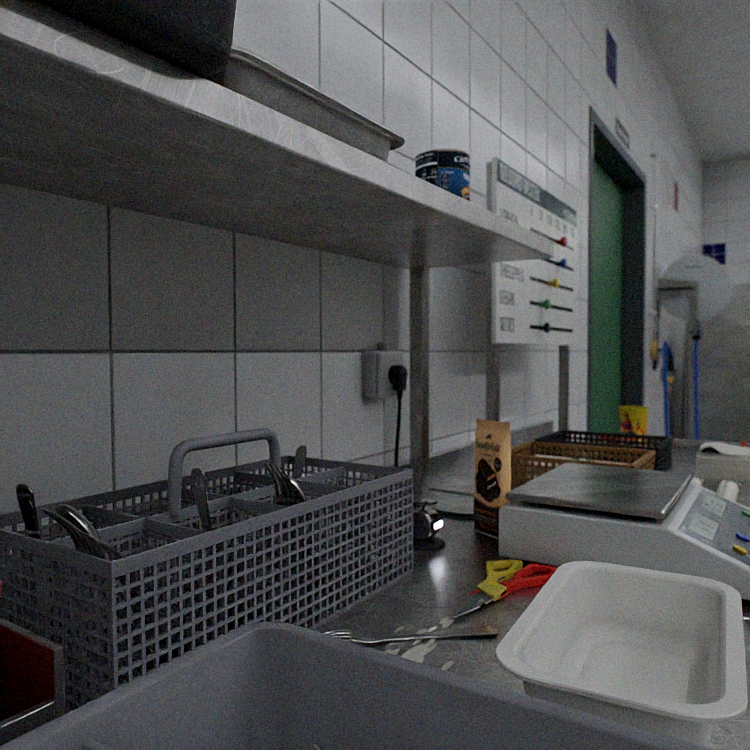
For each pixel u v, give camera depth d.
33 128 0.467
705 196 5.864
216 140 0.498
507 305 1.413
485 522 0.973
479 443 0.974
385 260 1.157
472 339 1.585
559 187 2.164
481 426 0.985
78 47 0.369
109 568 0.442
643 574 0.617
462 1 1.505
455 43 1.477
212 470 0.789
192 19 0.400
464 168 0.977
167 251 0.802
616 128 2.854
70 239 0.692
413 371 1.253
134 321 0.763
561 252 1.743
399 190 0.677
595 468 1.026
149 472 0.785
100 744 0.318
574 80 2.297
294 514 0.606
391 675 0.366
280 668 0.412
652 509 0.757
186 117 0.449
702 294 3.610
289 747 0.405
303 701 0.401
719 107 4.495
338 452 1.119
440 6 1.411
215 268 0.870
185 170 0.580
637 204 3.453
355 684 0.380
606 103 2.705
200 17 0.405
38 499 0.668
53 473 0.681
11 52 0.348
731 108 4.511
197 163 0.559
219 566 0.528
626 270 3.490
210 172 0.587
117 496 0.674
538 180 1.981
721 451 1.400
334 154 0.580
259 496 0.712
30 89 0.398
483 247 1.016
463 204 0.811
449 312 1.475
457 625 0.650
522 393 1.894
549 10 2.049
